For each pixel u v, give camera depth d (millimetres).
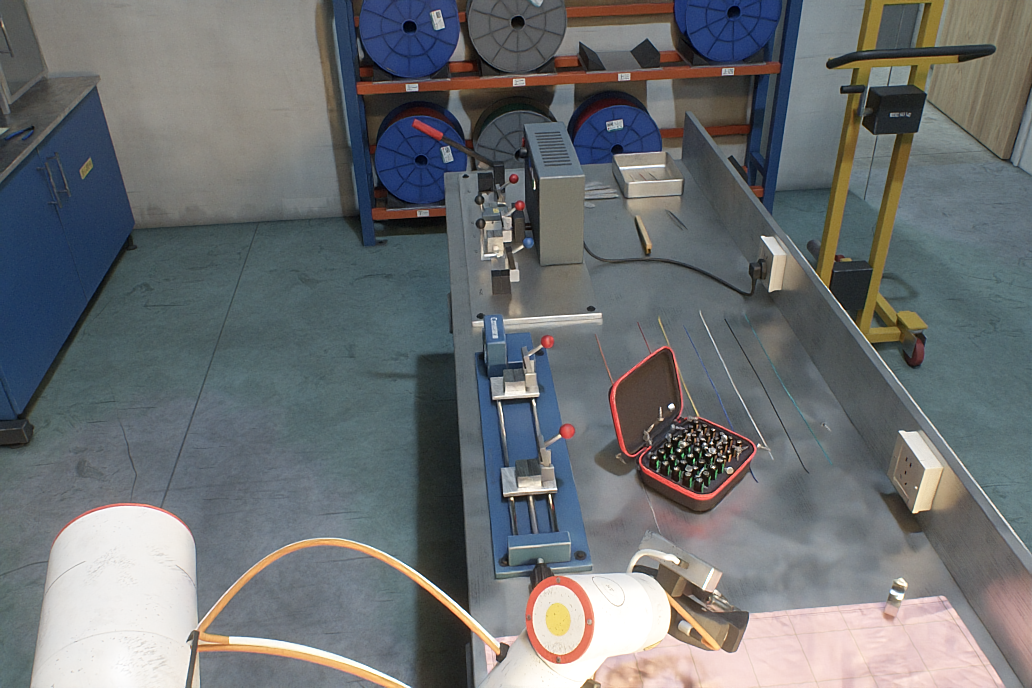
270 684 2136
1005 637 1149
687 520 1371
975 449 2789
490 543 1340
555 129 2158
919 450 1300
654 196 2365
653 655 1168
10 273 2883
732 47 3747
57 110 3339
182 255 3998
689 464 1415
